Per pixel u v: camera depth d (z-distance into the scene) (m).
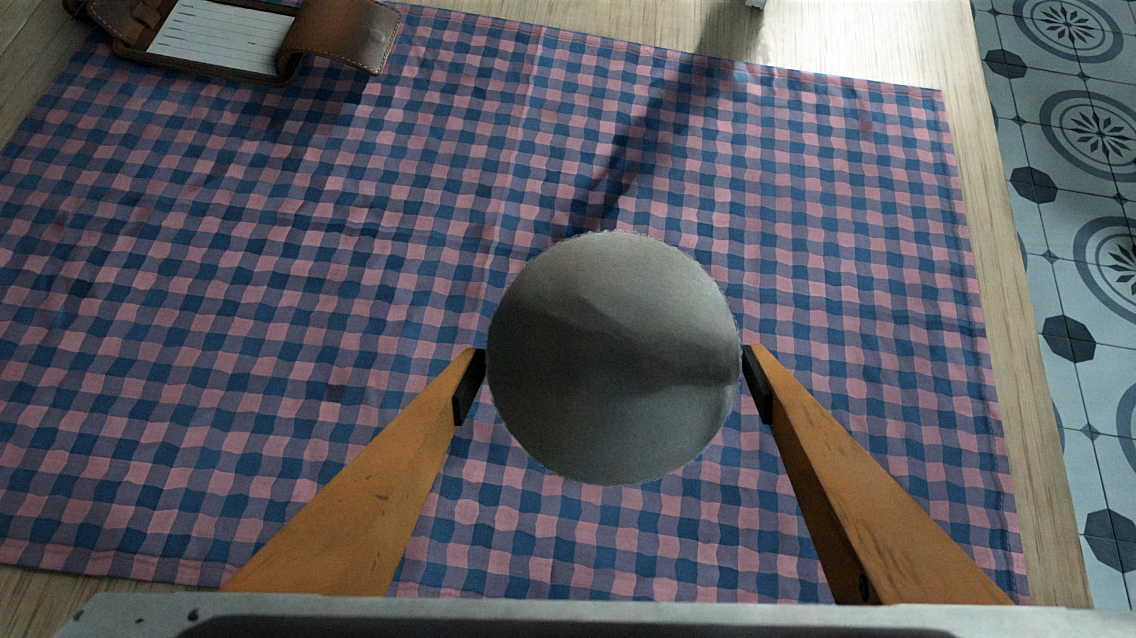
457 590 0.302
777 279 0.391
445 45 0.457
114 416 0.325
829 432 0.143
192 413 0.329
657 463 0.183
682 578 0.311
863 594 0.101
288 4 0.463
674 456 0.183
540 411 0.177
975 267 0.407
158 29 0.437
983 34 1.922
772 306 0.382
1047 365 1.439
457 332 0.359
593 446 0.176
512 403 0.184
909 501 0.118
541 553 0.312
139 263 0.364
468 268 0.378
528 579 0.306
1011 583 0.322
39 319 0.345
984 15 1.962
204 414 0.329
